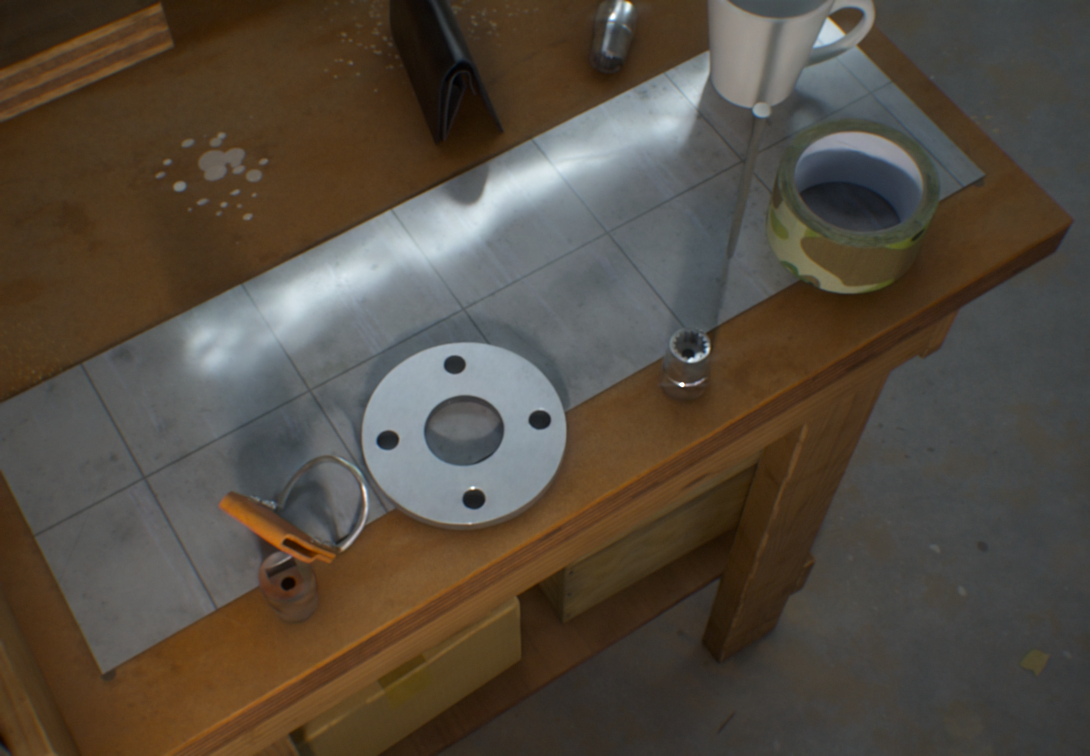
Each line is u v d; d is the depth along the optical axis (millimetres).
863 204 963
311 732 1283
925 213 893
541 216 959
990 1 2250
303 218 961
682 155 985
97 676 802
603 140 991
